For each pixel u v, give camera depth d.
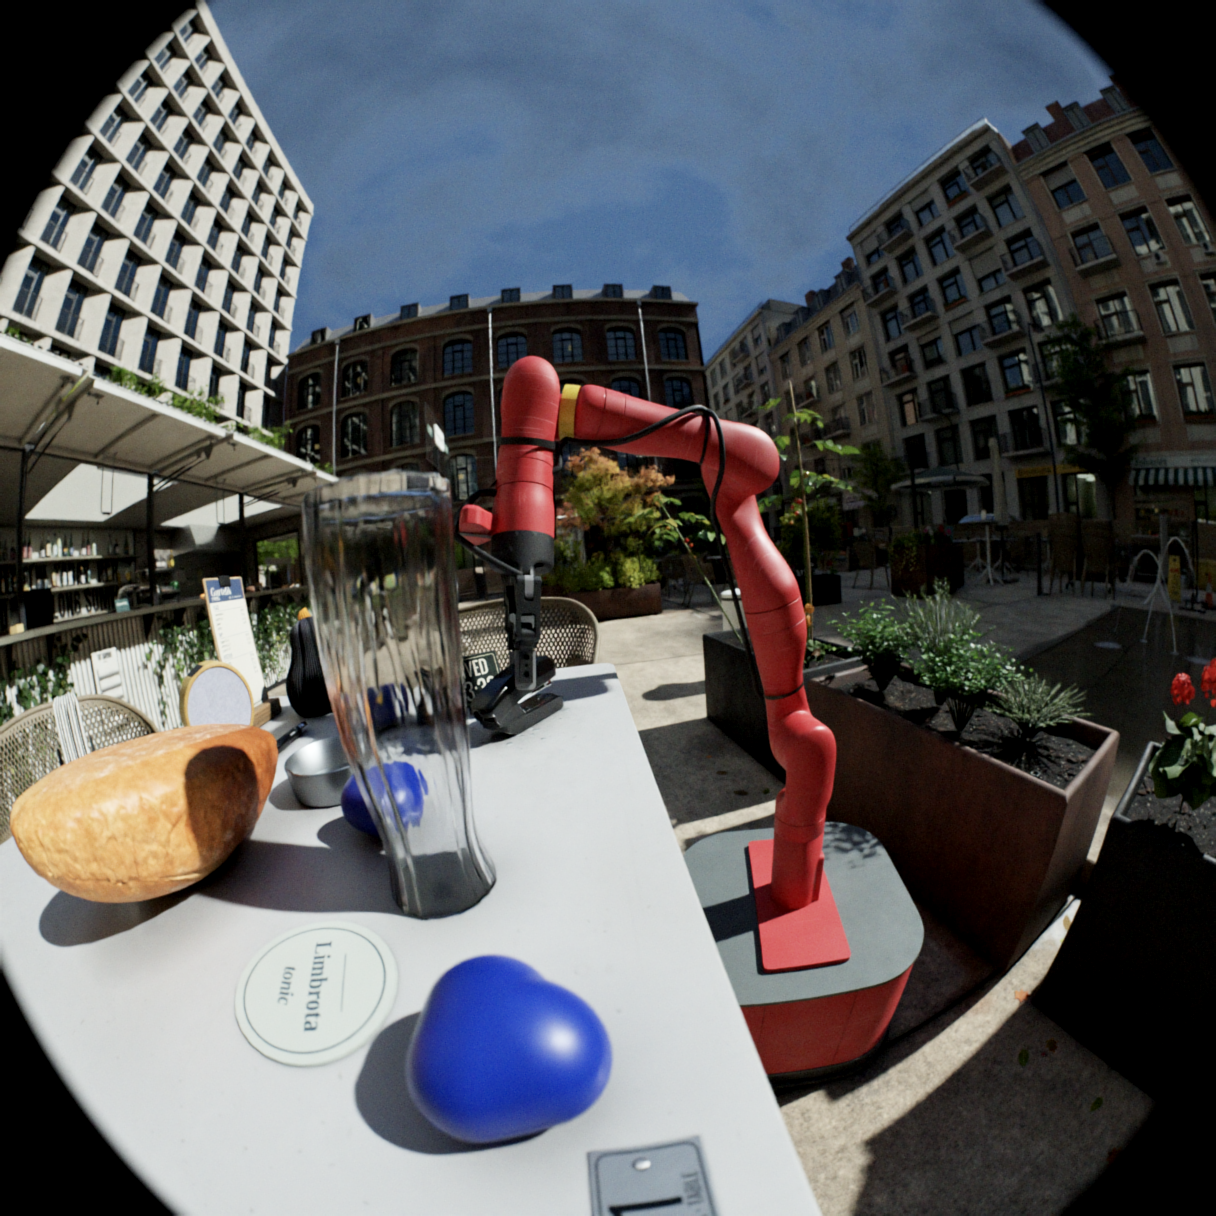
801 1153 0.358
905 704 1.152
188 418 1.771
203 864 0.156
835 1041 0.479
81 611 2.204
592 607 6.923
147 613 2.064
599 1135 0.081
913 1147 0.271
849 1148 0.332
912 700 1.167
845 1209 0.214
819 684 1.359
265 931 0.149
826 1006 0.471
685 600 8.508
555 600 1.286
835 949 0.537
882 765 1.038
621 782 0.328
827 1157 0.332
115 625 1.699
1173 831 0.219
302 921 0.165
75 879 0.056
